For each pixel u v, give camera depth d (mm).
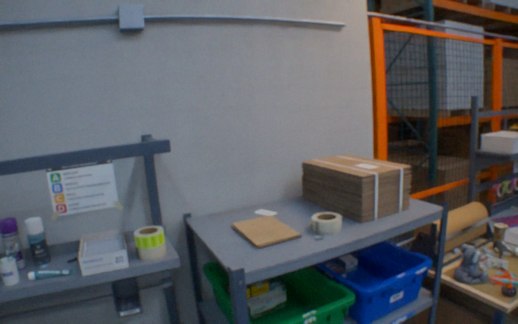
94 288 1324
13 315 1181
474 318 1627
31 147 1217
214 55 1476
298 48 1643
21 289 985
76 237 1339
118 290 1355
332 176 1403
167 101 1422
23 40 1145
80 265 1067
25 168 869
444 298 1850
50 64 1202
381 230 1184
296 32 1626
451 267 1846
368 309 1266
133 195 1419
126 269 1129
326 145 1795
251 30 1529
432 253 1863
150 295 1511
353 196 1299
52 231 1293
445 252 1926
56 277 1064
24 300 1206
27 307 1281
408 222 1236
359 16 1773
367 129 1902
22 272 1099
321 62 1710
